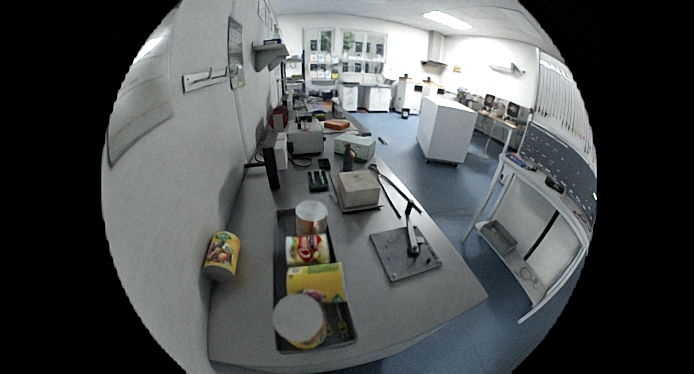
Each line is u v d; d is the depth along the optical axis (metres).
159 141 0.226
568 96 0.510
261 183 0.713
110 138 0.079
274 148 0.612
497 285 1.113
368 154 0.873
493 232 1.309
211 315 0.284
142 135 0.173
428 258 0.428
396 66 5.415
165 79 0.207
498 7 1.450
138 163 0.168
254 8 0.740
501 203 1.389
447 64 5.231
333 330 0.302
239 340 0.256
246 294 0.347
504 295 1.022
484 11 1.961
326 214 0.451
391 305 0.351
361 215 0.587
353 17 4.277
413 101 5.455
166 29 0.133
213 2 0.277
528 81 2.774
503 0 1.056
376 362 0.772
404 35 4.852
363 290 0.382
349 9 3.704
